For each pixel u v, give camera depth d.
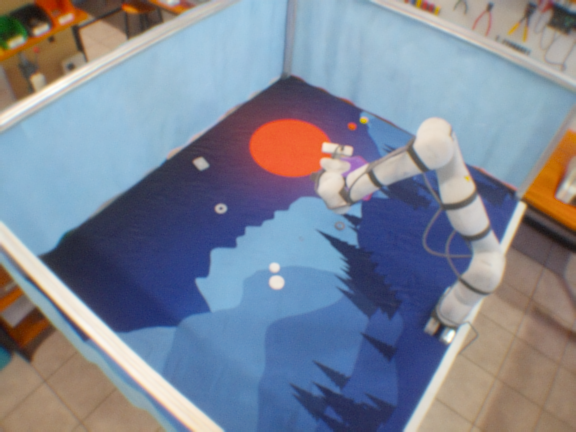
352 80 2.029
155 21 4.185
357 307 1.420
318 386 1.249
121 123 1.468
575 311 2.416
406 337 1.362
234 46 1.790
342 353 1.317
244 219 1.617
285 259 1.519
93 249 1.490
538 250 2.690
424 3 2.363
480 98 1.671
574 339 2.299
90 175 1.488
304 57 2.110
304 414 1.195
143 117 1.556
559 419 2.009
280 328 1.357
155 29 1.383
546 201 1.908
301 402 1.216
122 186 1.650
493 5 2.150
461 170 1.031
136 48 1.303
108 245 1.505
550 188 1.965
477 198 1.041
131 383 1.214
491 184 1.820
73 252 1.476
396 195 1.742
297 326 1.365
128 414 1.932
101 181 1.551
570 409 2.041
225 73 1.839
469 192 1.029
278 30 1.989
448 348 1.344
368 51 1.856
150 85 1.498
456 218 1.059
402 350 1.333
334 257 1.537
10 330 2.002
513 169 1.768
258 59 1.980
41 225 1.387
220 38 1.678
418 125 1.942
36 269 0.802
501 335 2.302
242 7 1.685
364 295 1.449
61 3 1.698
